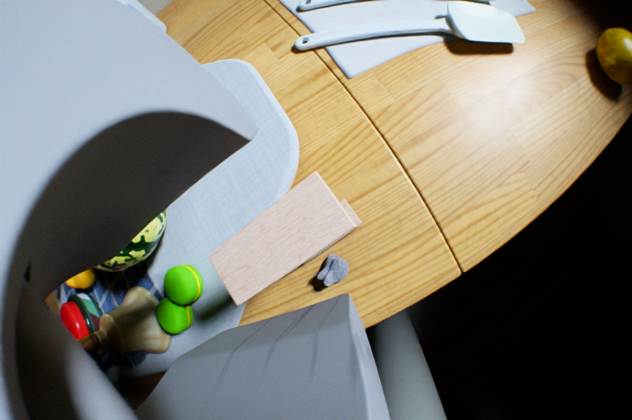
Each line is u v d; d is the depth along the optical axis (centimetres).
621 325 57.6
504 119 16.9
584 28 12.1
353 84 20.3
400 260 19.1
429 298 94.0
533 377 76.9
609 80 11.8
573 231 75.9
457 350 90.4
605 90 12.3
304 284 21.0
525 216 16.4
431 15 18.3
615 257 64.7
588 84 13.3
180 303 17.9
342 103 20.5
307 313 7.2
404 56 19.2
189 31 25.8
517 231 16.6
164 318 18.0
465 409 86.2
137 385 27.4
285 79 21.9
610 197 61.0
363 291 19.8
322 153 20.9
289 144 18.2
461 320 90.9
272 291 21.7
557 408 67.5
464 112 17.9
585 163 14.2
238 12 23.9
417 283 18.7
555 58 14.5
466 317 90.4
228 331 8.9
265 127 18.6
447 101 18.3
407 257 19.0
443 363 91.7
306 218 8.7
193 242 20.1
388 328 61.0
